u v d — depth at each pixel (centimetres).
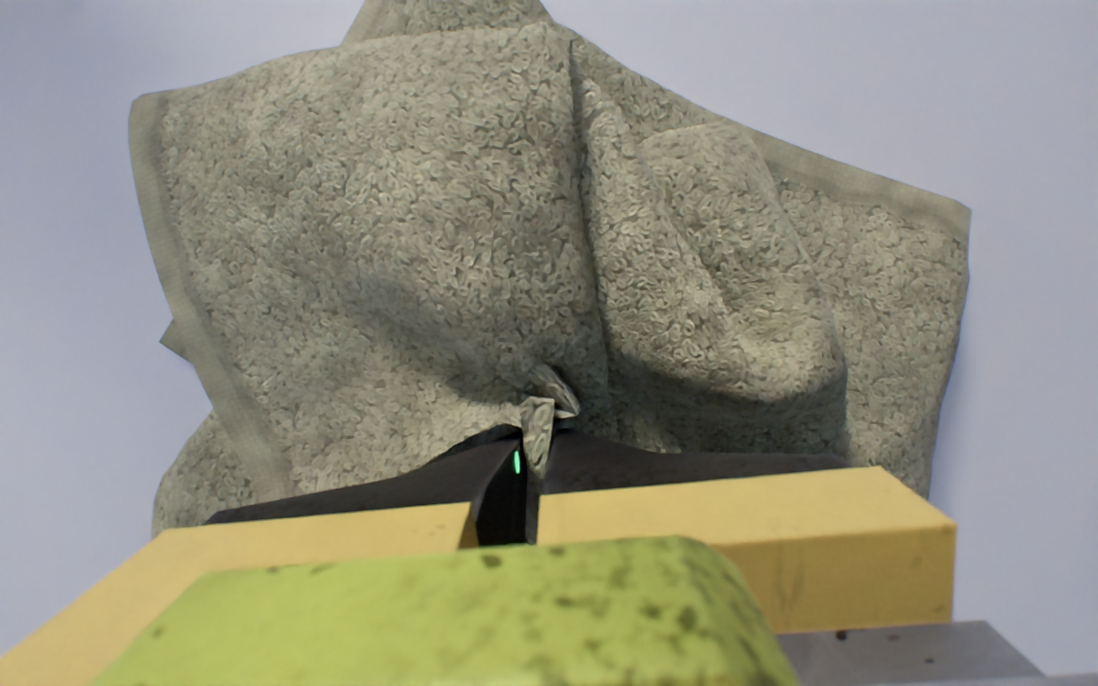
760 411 10.2
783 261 10.7
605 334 11.3
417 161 9.4
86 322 14.5
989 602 15.7
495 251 9.6
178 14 13.3
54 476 15.2
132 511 15.3
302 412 11.9
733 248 11.0
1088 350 14.6
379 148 9.6
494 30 10.2
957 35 13.3
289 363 11.8
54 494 15.2
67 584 15.7
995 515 15.3
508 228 9.6
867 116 13.6
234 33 13.4
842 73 13.5
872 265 13.0
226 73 13.5
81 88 13.6
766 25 13.3
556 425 11.1
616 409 12.7
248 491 12.2
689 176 11.0
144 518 15.4
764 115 13.6
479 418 10.8
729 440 12.0
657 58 13.4
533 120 9.6
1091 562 15.5
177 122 11.9
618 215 10.5
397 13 12.0
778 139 13.3
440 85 9.6
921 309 12.8
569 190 10.0
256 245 11.2
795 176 13.4
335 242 10.4
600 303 11.1
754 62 13.4
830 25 13.3
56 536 15.4
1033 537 15.4
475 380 11.5
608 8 13.3
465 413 11.3
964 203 14.0
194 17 13.3
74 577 15.6
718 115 13.0
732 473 6.2
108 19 13.3
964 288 12.9
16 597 15.7
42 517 15.4
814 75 13.5
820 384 10.2
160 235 11.9
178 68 13.5
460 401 11.5
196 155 11.5
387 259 9.9
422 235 9.5
